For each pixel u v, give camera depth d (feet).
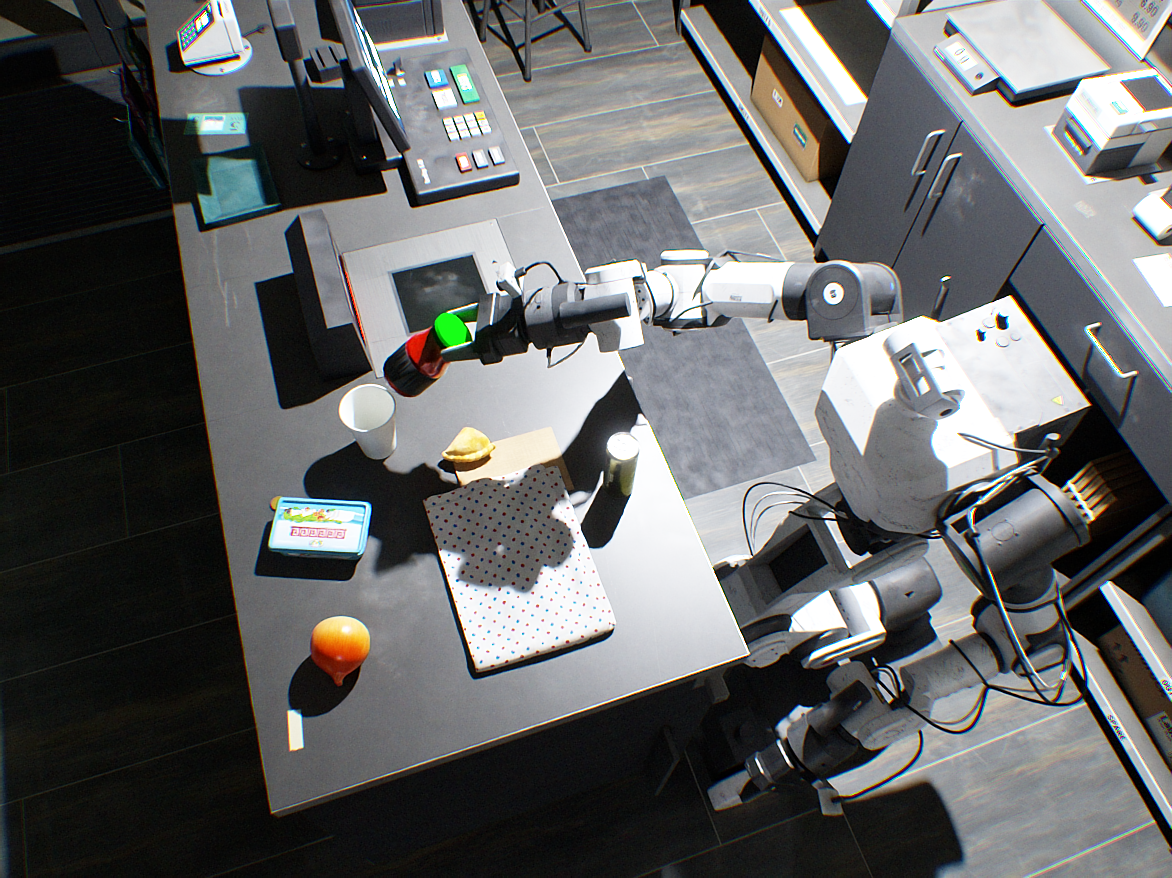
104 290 9.441
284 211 6.024
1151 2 6.549
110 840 6.807
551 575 4.729
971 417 4.042
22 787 6.968
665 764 5.910
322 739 4.333
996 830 7.071
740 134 10.961
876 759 7.322
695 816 7.058
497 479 5.011
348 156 6.302
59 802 6.926
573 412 5.311
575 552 4.801
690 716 5.722
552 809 7.048
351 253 5.860
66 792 6.965
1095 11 7.043
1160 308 5.965
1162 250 6.232
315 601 4.679
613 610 4.713
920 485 3.965
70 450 8.477
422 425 5.231
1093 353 6.346
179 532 8.102
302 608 4.657
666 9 12.153
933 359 3.807
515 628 4.590
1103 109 6.236
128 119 6.954
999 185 6.800
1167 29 6.510
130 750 7.145
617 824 7.009
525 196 6.165
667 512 5.007
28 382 8.839
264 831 6.887
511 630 4.589
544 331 4.297
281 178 6.176
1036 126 6.827
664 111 11.119
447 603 4.700
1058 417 3.990
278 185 6.142
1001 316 4.200
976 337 4.215
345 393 5.322
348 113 6.365
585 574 4.743
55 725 7.216
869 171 8.393
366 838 5.611
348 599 4.691
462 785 5.218
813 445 8.793
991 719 7.514
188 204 6.029
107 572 7.886
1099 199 6.458
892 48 7.571
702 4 12.239
